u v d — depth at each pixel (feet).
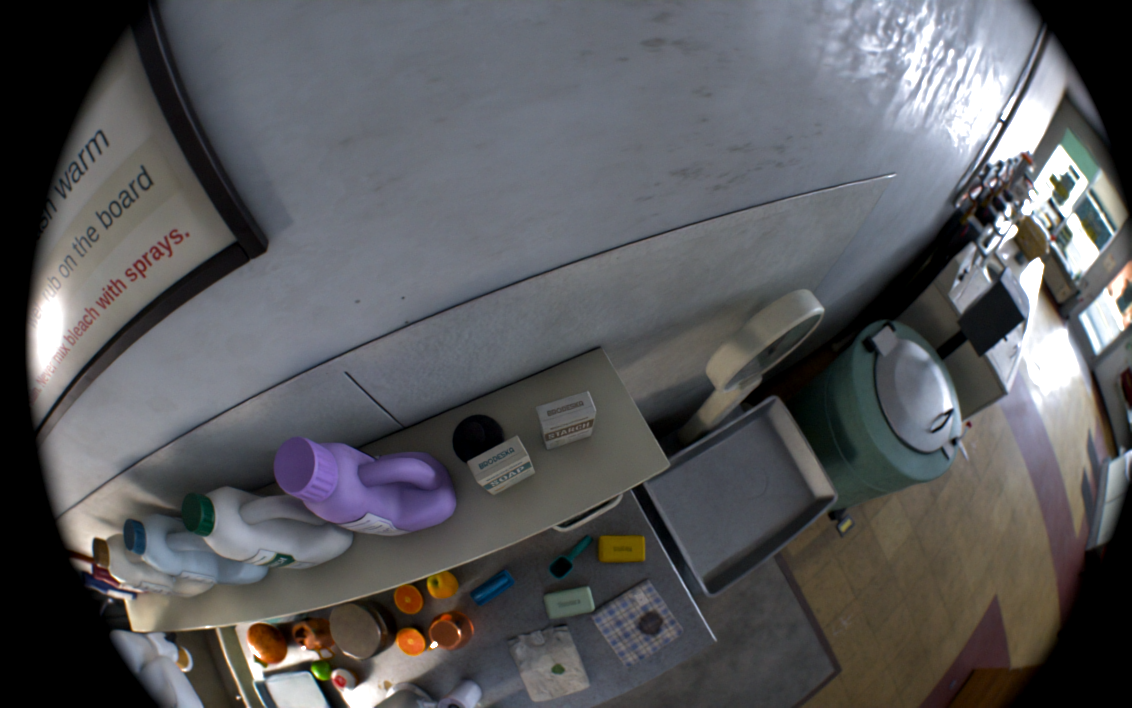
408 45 0.506
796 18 0.734
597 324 1.715
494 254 1.078
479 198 0.893
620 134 0.919
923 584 4.577
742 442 3.791
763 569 5.061
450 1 0.470
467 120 0.704
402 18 0.456
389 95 0.570
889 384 3.576
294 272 0.755
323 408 1.225
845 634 4.332
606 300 1.584
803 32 0.786
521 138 0.805
